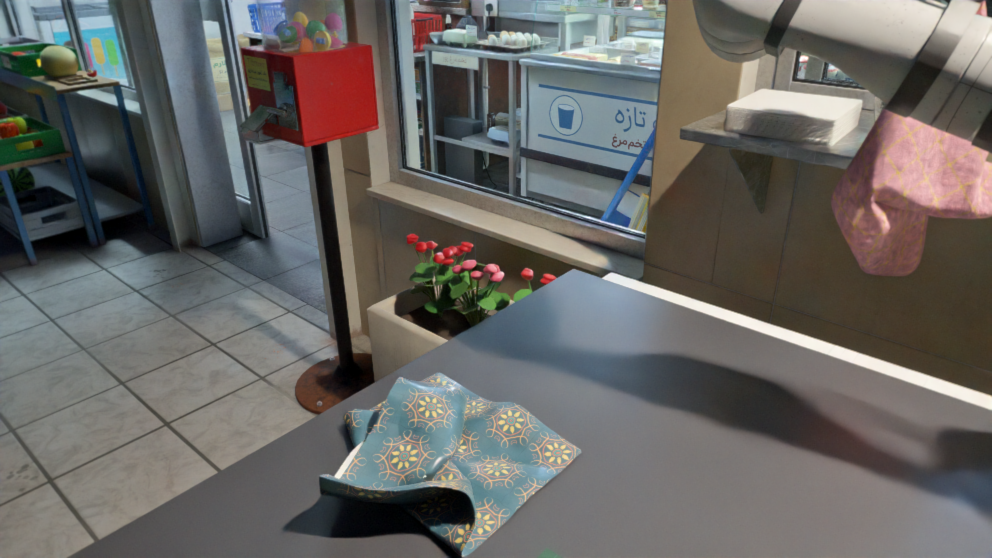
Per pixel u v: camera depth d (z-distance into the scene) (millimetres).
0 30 4080
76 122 3695
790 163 1244
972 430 726
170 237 3260
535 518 624
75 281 2854
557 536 605
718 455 696
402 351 1747
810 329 1325
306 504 643
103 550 598
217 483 669
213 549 597
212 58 5468
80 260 3039
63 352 2366
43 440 1951
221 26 2814
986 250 1086
